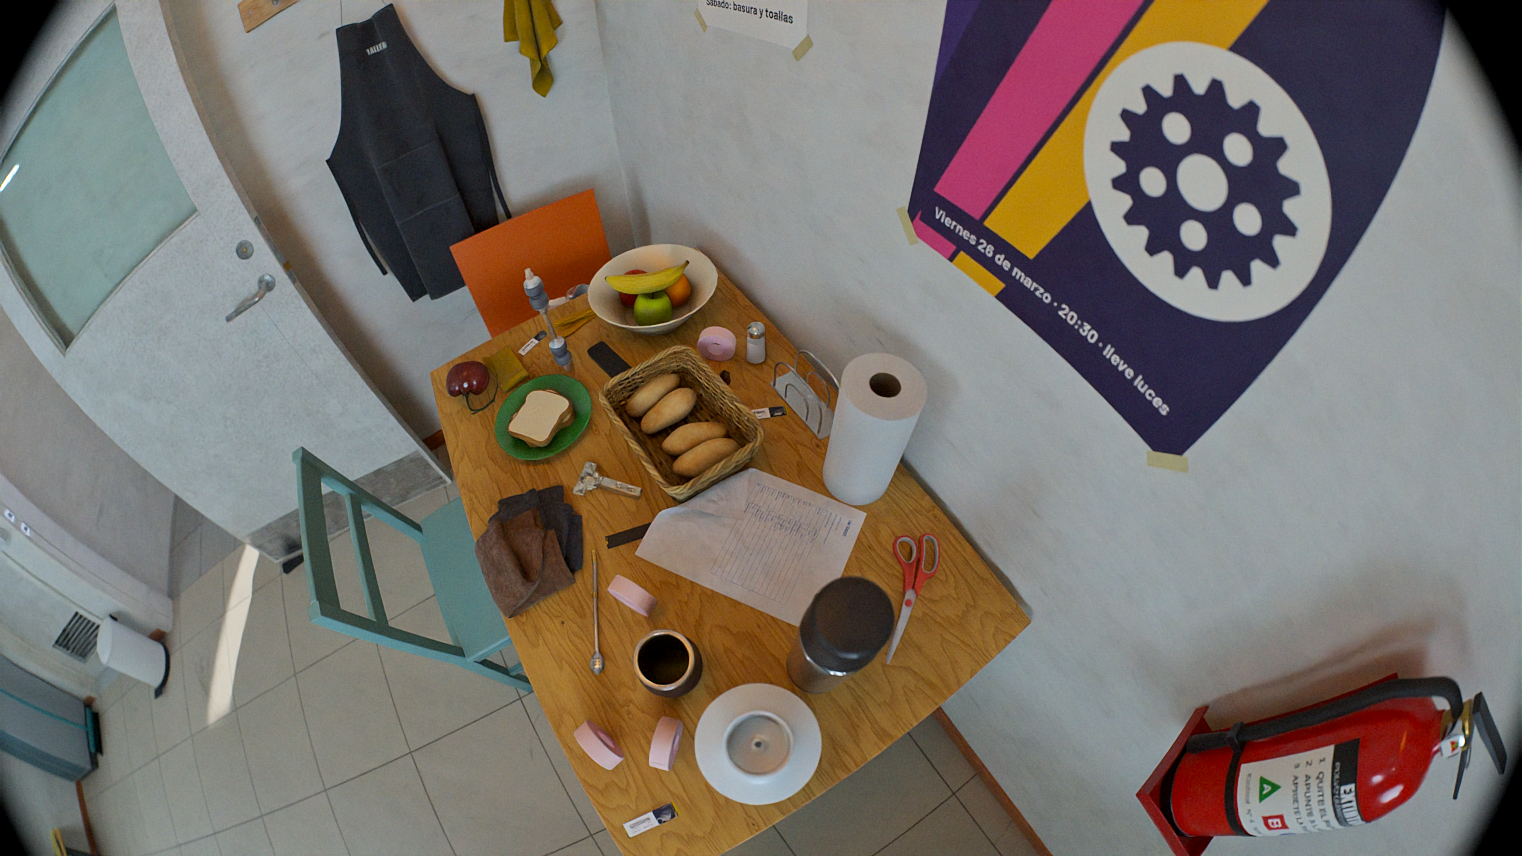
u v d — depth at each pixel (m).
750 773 0.435
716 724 0.497
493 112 1.037
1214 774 0.309
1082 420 0.484
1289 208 0.188
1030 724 0.838
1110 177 0.321
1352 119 0.100
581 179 1.352
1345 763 0.145
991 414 0.616
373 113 0.787
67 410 0.770
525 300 1.320
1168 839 0.341
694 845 0.533
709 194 0.999
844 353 0.867
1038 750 0.844
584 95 1.145
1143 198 0.304
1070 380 0.476
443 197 1.062
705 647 0.681
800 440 0.860
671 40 0.777
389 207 1.016
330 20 0.575
